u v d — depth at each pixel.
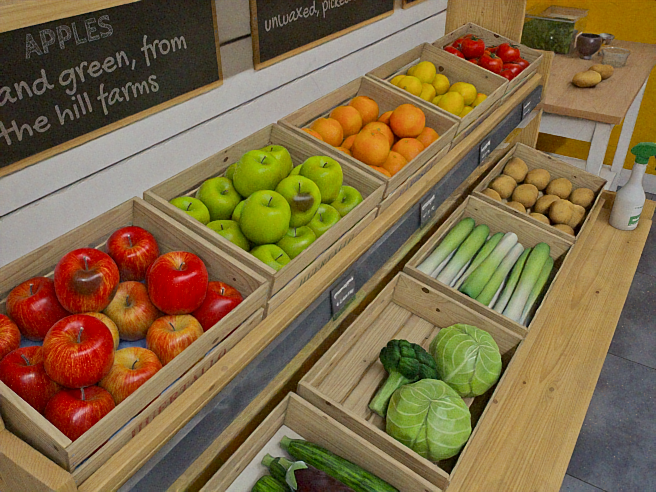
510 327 1.286
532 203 1.765
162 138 1.014
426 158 1.206
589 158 1.965
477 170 1.467
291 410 1.056
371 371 1.221
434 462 1.084
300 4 1.219
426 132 1.278
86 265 0.728
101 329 0.654
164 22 0.936
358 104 1.323
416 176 1.212
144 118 0.968
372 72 1.397
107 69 0.872
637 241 1.747
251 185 0.956
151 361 0.710
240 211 0.957
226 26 1.068
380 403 1.123
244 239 0.911
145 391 0.660
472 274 1.409
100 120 0.887
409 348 1.123
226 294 0.827
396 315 1.357
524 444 1.148
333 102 1.299
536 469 1.101
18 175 0.810
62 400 0.637
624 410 1.965
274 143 1.136
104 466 0.656
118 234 0.852
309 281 0.940
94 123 0.879
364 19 1.454
